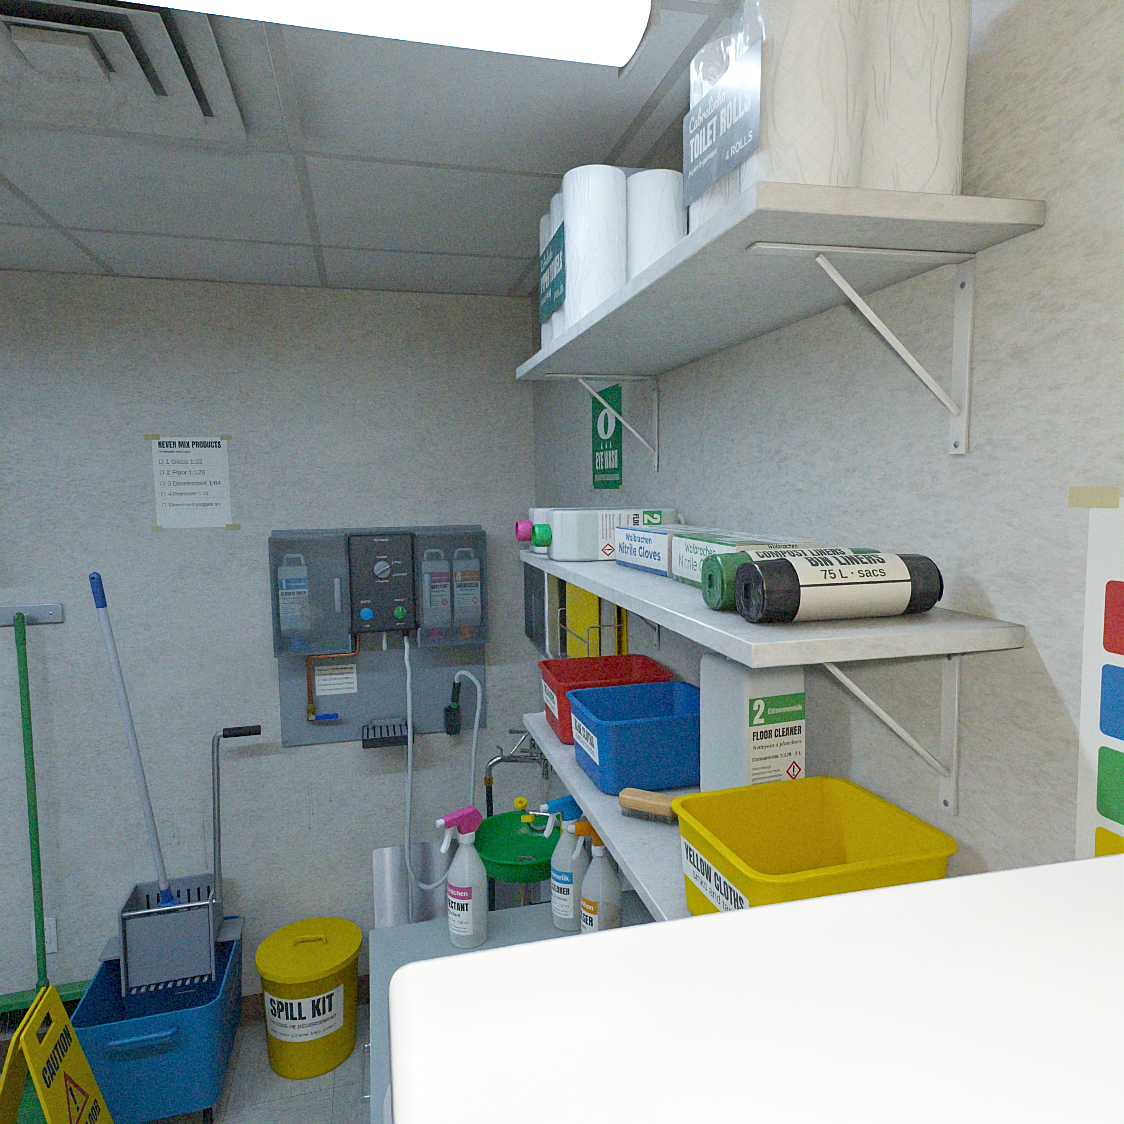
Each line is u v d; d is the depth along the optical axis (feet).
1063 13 2.255
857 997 0.590
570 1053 0.536
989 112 2.510
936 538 2.790
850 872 2.496
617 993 0.597
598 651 6.164
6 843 8.240
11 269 7.755
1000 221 2.278
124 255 7.317
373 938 5.406
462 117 4.647
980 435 2.578
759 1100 0.495
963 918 0.694
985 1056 0.532
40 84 4.143
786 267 2.678
